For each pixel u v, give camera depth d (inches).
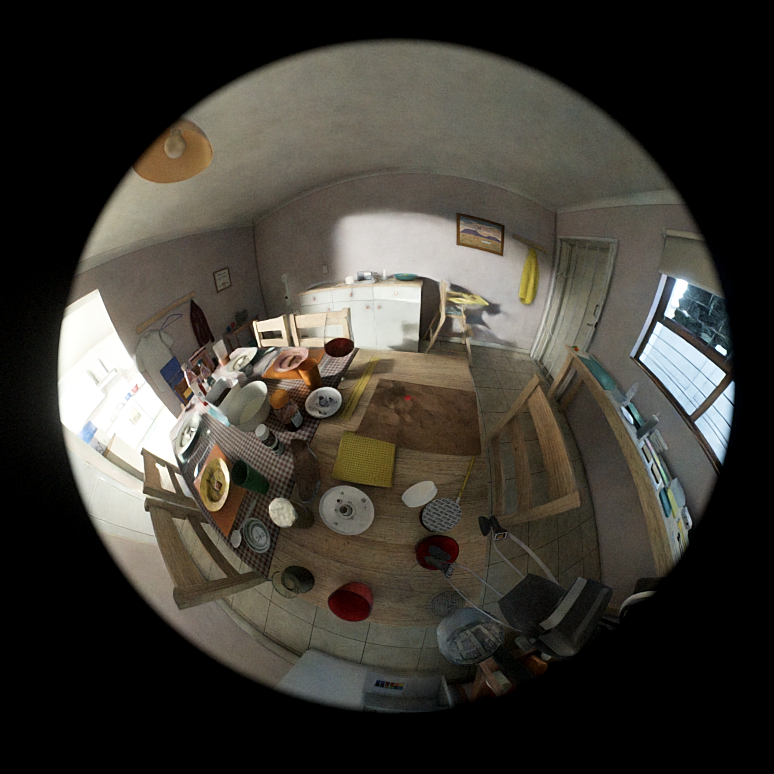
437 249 59.58
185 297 21.71
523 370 71.04
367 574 5.45
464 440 15.52
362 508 10.08
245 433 14.63
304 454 13.46
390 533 8.81
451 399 19.93
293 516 6.71
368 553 7.17
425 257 63.38
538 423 12.39
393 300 64.38
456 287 70.58
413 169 29.08
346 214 49.78
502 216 38.07
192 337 32.89
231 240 34.62
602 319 21.90
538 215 28.50
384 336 76.08
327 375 23.68
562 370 36.30
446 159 18.86
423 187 36.95
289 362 25.26
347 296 65.16
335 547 7.23
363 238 59.47
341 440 15.20
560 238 28.55
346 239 59.86
